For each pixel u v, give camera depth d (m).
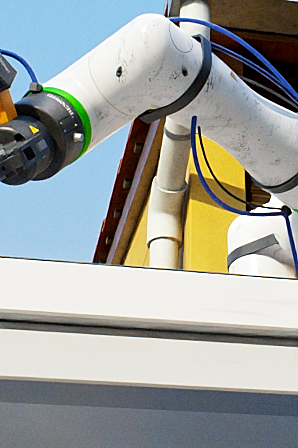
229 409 0.658
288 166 1.601
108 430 0.763
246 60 1.558
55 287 0.636
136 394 0.635
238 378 0.642
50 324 0.634
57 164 1.414
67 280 0.640
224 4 2.890
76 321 0.634
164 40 1.441
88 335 0.635
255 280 0.669
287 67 3.423
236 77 1.545
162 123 3.547
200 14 2.836
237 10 2.911
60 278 0.639
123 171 4.398
